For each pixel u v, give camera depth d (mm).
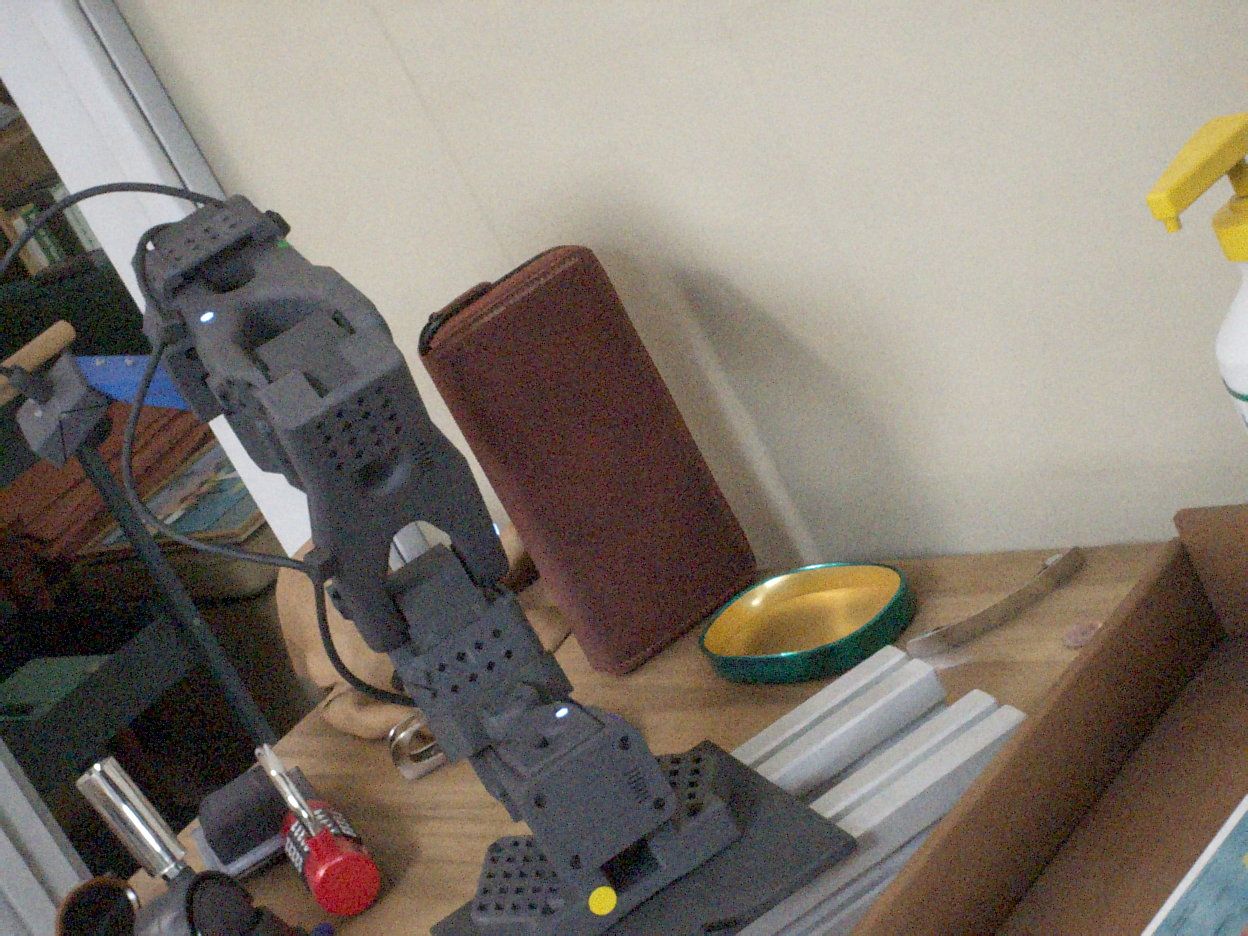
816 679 1212
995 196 1152
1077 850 979
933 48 1126
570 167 1306
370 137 1385
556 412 1274
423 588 1037
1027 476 1237
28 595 3208
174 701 3456
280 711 3303
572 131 1290
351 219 1434
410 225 1407
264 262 1041
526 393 1266
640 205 1291
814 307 1258
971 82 1124
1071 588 1173
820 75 1173
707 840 1010
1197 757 995
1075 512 1232
